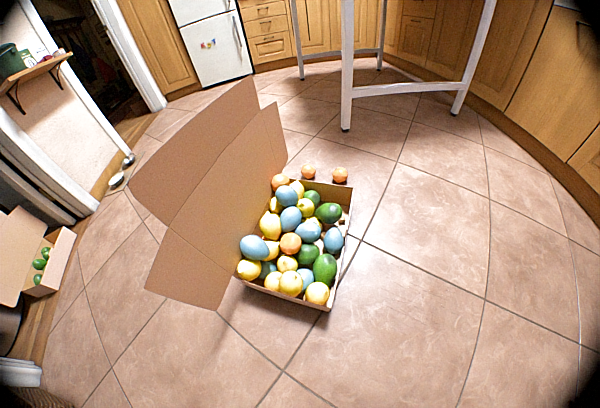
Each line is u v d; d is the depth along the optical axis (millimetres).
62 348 380
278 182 539
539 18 337
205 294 340
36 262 524
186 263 288
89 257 642
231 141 358
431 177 661
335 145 852
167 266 250
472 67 673
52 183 607
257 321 449
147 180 204
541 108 512
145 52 1366
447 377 289
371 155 779
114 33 1045
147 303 499
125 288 536
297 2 1344
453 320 365
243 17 1377
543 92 475
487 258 435
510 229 467
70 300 509
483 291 385
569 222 404
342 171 662
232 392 341
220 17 1302
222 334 433
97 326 446
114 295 521
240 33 1458
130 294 521
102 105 2674
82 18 1735
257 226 527
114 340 419
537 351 241
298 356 385
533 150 636
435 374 301
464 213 542
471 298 384
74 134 738
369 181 691
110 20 949
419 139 814
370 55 1879
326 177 732
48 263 533
